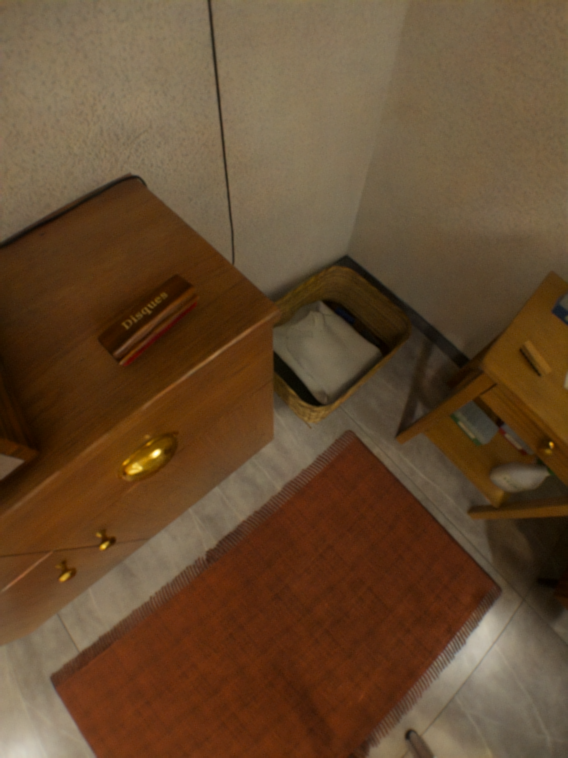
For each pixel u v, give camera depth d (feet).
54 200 1.473
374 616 2.789
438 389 3.889
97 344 1.106
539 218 2.203
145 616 2.713
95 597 2.760
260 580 2.925
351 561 3.025
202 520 3.165
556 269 2.332
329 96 2.149
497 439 3.052
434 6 1.730
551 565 2.980
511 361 1.823
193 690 2.447
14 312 1.163
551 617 2.743
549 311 2.023
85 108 1.248
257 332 1.194
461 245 2.970
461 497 3.324
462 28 1.716
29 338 1.110
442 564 3.007
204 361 1.091
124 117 1.405
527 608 2.795
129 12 1.051
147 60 1.258
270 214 2.817
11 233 1.423
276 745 2.263
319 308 3.953
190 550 3.029
